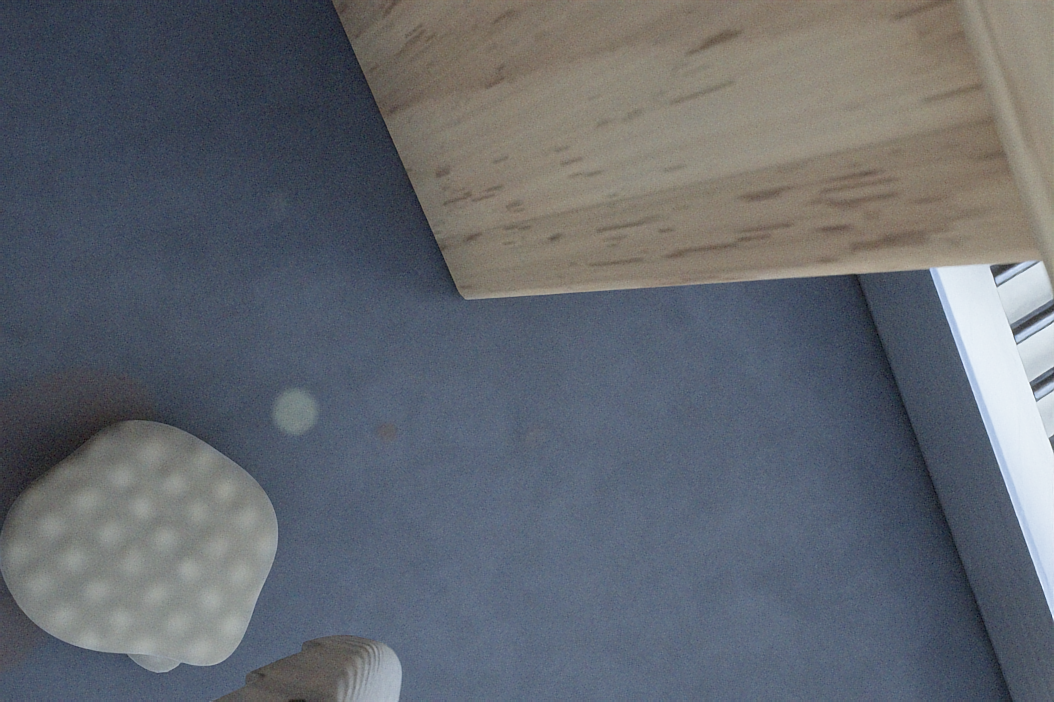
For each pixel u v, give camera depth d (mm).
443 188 179
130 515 157
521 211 158
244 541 164
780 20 96
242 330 183
